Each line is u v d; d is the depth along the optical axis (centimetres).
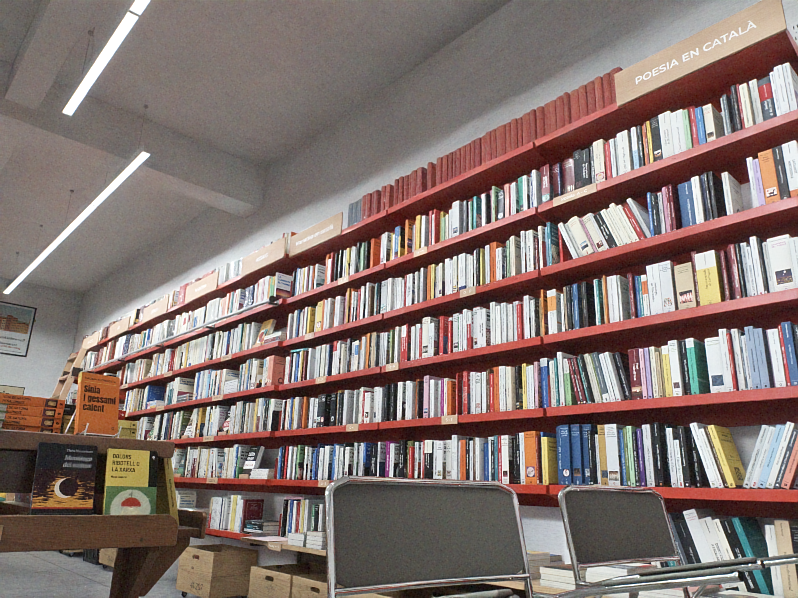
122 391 633.9
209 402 471.9
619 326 226.7
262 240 518.5
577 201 263.6
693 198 221.6
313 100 445.2
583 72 298.3
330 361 367.2
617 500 159.7
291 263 443.2
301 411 378.9
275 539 348.6
